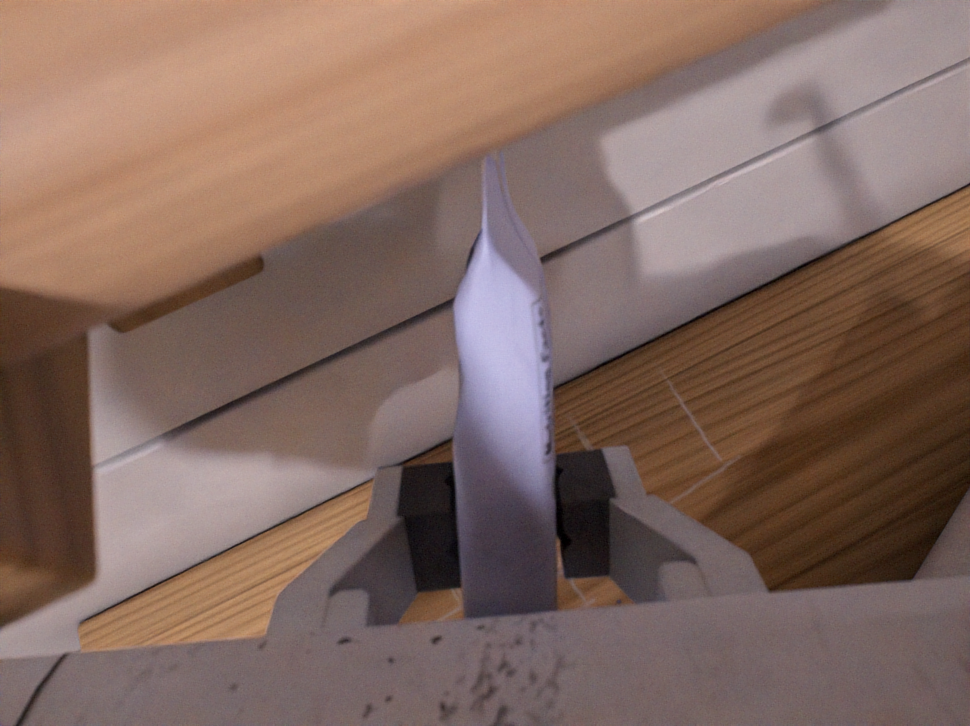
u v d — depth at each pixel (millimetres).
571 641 81
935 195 320
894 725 69
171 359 167
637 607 86
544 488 102
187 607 274
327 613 98
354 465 273
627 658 78
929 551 258
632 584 119
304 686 78
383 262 174
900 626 79
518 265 93
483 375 97
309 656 82
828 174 249
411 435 274
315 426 231
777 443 281
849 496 269
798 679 74
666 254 243
